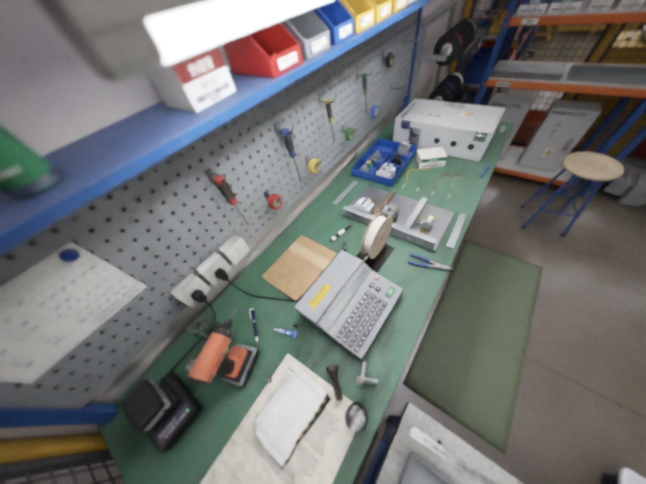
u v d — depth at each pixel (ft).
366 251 2.854
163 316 2.395
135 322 2.174
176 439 2.123
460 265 5.818
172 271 2.274
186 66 1.316
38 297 1.549
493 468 1.835
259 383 2.371
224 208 2.476
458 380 4.355
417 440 1.992
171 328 2.743
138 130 1.394
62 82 1.381
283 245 3.484
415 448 1.966
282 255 3.344
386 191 3.879
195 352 2.657
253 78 1.743
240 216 2.701
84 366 1.962
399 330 2.511
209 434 2.162
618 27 5.356
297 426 2.053
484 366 4.437
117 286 1.920
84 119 1.512
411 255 3.038
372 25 2.327
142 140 1.292
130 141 1.306
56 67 1.342
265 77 1.718
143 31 0.631
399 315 2.610
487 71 5.863
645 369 4.107
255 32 1.864
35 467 1.859
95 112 1.540
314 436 2.051
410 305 2.664
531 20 4.903
